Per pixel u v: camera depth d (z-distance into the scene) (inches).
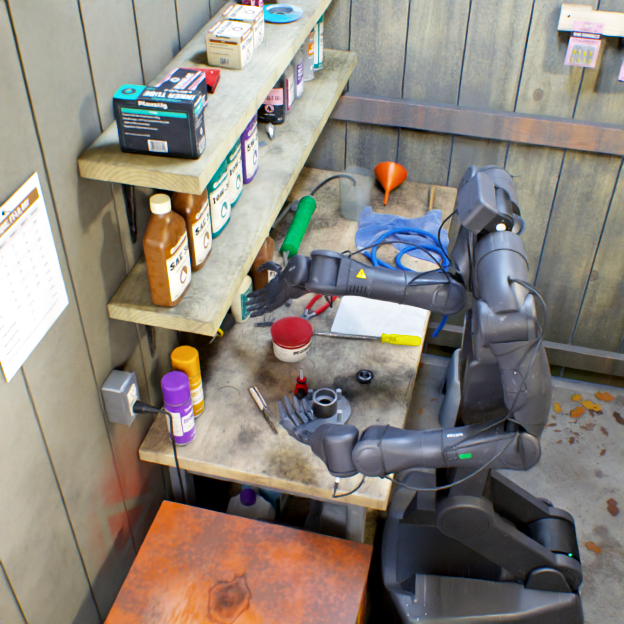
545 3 99.55
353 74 111.26
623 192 112.77
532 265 123.80
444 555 97.31
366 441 66.16
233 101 65.51
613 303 124.65
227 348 89.66
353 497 75.19
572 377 135.81
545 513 93.92
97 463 70.29
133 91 56.83
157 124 56.87
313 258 75.55
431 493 100.42
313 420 75.41
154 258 63.43
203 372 86.75
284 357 87.66
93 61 58.20
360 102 111.99
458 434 64.91
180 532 72.83
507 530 86.62
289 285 78.01
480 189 63.67
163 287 65.15
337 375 86.73
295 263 76.99
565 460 123.97
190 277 68.21
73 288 61.28
